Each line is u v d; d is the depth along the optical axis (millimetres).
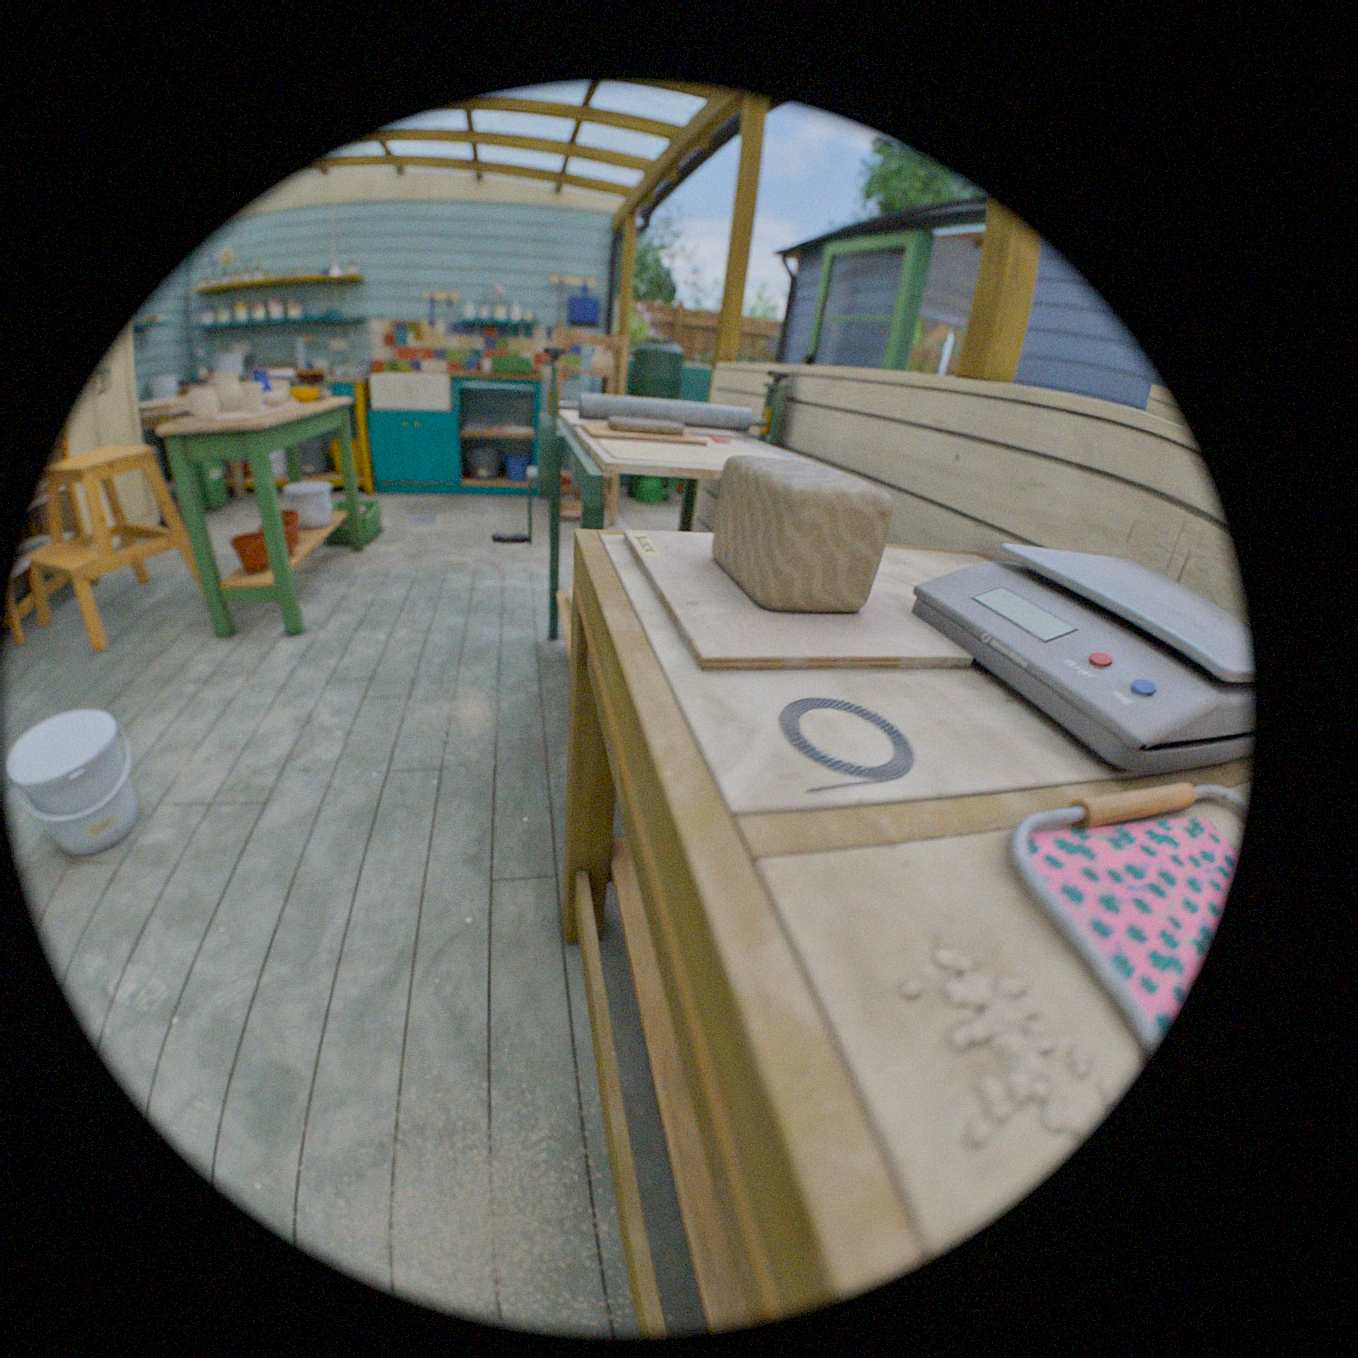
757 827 269
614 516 3821
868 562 458
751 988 197
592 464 968
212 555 1889
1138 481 561
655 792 309
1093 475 624
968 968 203
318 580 2587
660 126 2236
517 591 2646
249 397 1776
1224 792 300
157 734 1498
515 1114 806
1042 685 373
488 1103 817
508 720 1719
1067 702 353
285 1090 785
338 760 1492
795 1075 170
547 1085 850
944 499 898
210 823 1241
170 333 3401
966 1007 190
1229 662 303
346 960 997
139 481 2835
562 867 1243
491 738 1632
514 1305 579
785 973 203
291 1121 747
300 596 2411
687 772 301
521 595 2607
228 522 3372
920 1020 186
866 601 483
